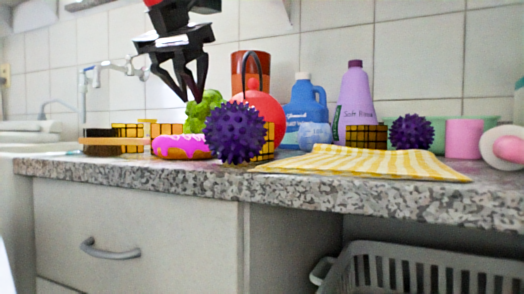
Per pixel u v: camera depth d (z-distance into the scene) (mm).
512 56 672
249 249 358
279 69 914
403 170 294
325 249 677
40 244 514
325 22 848
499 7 678
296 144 755
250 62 785
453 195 231
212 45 1012
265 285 400
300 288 530
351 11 817
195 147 447
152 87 1135
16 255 544
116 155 533
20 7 1500
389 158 454
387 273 658
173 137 447
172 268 387
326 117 750
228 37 985
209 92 705
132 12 1163
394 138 551
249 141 353
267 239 401
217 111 362
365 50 806
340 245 822
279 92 917
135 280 418
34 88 1466
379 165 354
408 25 759
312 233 584
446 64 728
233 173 316
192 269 373
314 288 609
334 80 845
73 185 467
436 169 318
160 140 454
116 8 1199
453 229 724
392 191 250
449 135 526
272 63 923
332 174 292
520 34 664
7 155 532
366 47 805
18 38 1508
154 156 517
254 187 305
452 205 232
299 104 755
